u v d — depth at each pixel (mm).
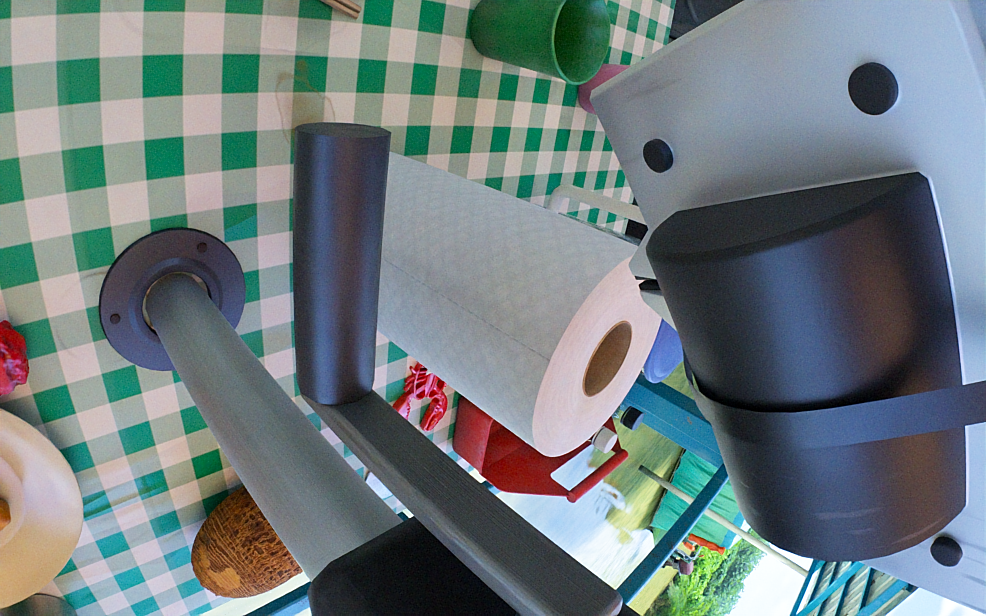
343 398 144
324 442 207
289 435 200
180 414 351
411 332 294
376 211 126
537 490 598
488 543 109
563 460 651
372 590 124
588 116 561
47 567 280
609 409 312
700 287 63
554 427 262
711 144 75
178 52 254
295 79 315
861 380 52
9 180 211
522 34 353
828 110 54
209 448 381
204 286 329
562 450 284
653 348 411
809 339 54
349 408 144
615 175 655
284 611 865
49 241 241
